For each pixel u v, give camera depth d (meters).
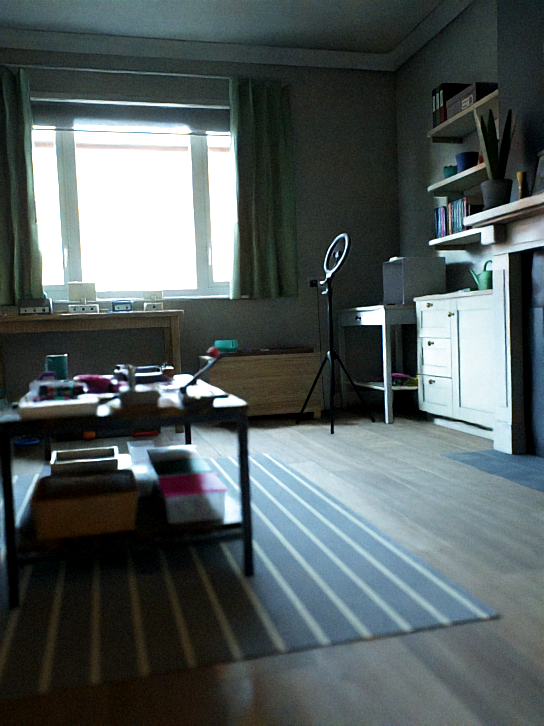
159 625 1.464
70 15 4.160
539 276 2.954
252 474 2.908
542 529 2.024
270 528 2.125
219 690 1.201
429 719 1.091
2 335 4.399
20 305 4.285
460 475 2.753
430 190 4.129
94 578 1.759
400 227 5.098
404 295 4.209
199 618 1.490
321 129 4.930
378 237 5.078
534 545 1.887
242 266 4.807
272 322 4.902
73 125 4.531
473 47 4.026
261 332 4.885
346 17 4.333
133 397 1.660
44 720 1.134
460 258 4.286
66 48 4.459
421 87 4.669
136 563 1.858
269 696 1.176
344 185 4.993
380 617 1.458
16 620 1.523
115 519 1.696
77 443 3.948
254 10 4.185
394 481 2.695
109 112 4.579
